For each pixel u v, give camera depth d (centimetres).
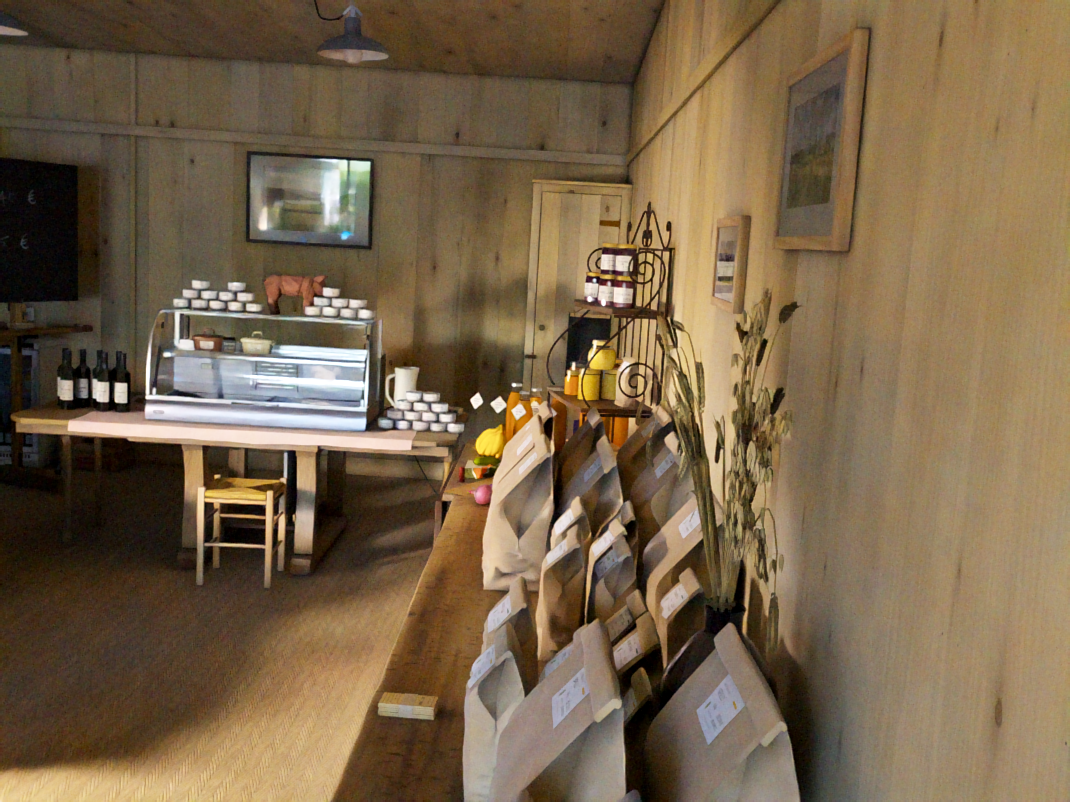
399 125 782.5
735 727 153.0
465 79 777.9
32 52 778.1
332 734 396.3
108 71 779.3
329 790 357.1
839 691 168.8
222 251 795.5
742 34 289.5
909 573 139.9
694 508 270.0
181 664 451.1
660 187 520.9
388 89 779.3
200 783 357.3
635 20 603.2
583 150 783.8
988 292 120.0
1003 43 120.4
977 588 118.2
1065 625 98.6
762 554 133.1
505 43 676.2
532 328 732.9
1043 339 106.0
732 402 281.1
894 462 148.3
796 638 198.0
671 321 203.1
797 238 204.5
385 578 576.6
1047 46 109.3
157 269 797.6
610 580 261.6
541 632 262.7
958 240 129.8
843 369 176.9
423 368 805.6
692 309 373.2
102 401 588.6
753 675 156.2
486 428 811.2
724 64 332.7
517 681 190.6
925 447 136.7
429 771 205.7
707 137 361.1
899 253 151.8
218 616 507.8
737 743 149.4
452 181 787.4
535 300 730.5
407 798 195.5
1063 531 99.9
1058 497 101.2
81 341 805.1
